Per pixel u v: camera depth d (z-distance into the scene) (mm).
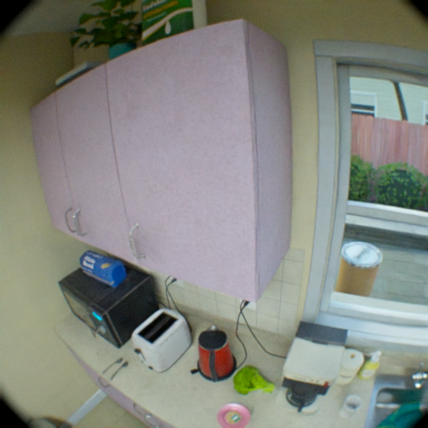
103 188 808
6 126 867
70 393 1285
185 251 715
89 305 1065
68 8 721
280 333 1107
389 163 3716
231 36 420
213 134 532
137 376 972
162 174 647
